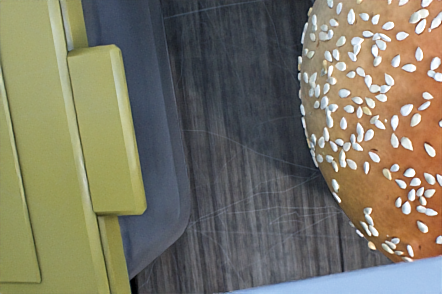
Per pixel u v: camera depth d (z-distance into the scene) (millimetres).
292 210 292
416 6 217
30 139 245
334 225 287
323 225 289
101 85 233
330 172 244
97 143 237
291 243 295
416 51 217
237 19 287
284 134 288
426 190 223
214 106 296
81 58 234
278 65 284
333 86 234
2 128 246
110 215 242
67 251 247
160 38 299
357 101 229
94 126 237
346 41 230
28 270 252
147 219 316
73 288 249
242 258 303
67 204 244
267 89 287
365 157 231
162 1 296
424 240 231
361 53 227
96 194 241
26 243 251
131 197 236
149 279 320
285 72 284
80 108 237
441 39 214
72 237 245
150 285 321
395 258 245
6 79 244
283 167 290
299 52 280
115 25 305
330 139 238
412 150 222
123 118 233
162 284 319
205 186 304
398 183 227
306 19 277
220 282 309
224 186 301
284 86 285
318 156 245
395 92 222
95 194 241
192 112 300
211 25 291
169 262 316
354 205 242
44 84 239
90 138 238
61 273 250
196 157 303
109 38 307
